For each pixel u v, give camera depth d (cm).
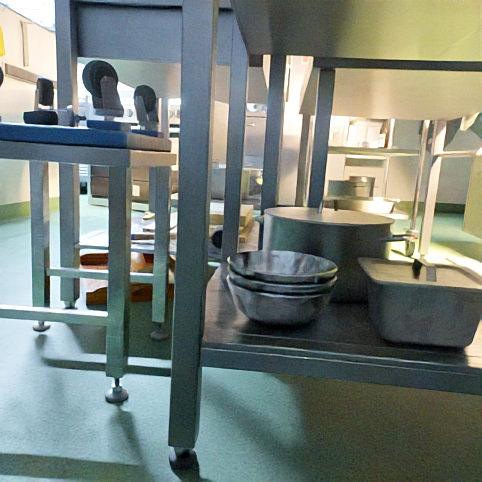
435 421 88.0
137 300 145.9
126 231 82.7
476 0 66.8
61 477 67.8
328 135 118.7
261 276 67.5
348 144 284.8
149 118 109.4
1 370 98.1
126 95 485.6
